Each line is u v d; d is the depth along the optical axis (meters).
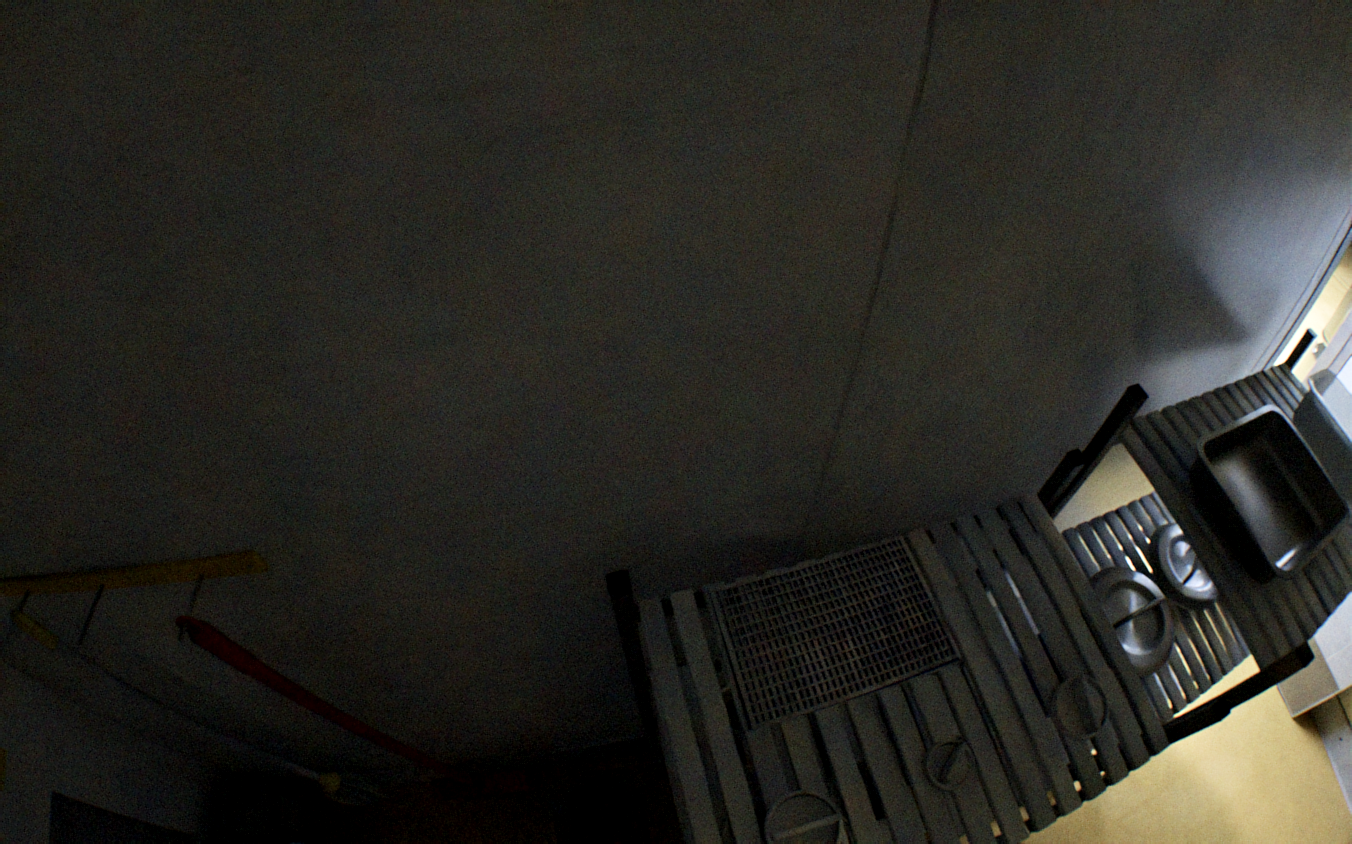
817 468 0.760
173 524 0.560
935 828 0.571
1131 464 1.124
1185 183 0.529
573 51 0.340
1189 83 0.427
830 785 0.834
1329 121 0.486
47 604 0.620
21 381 0.367
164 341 0.400
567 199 0.416
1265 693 1.598
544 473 0.638
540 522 0.706
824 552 0.964
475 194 0.395
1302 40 0.385
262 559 0.639
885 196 0.473
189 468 0.506
